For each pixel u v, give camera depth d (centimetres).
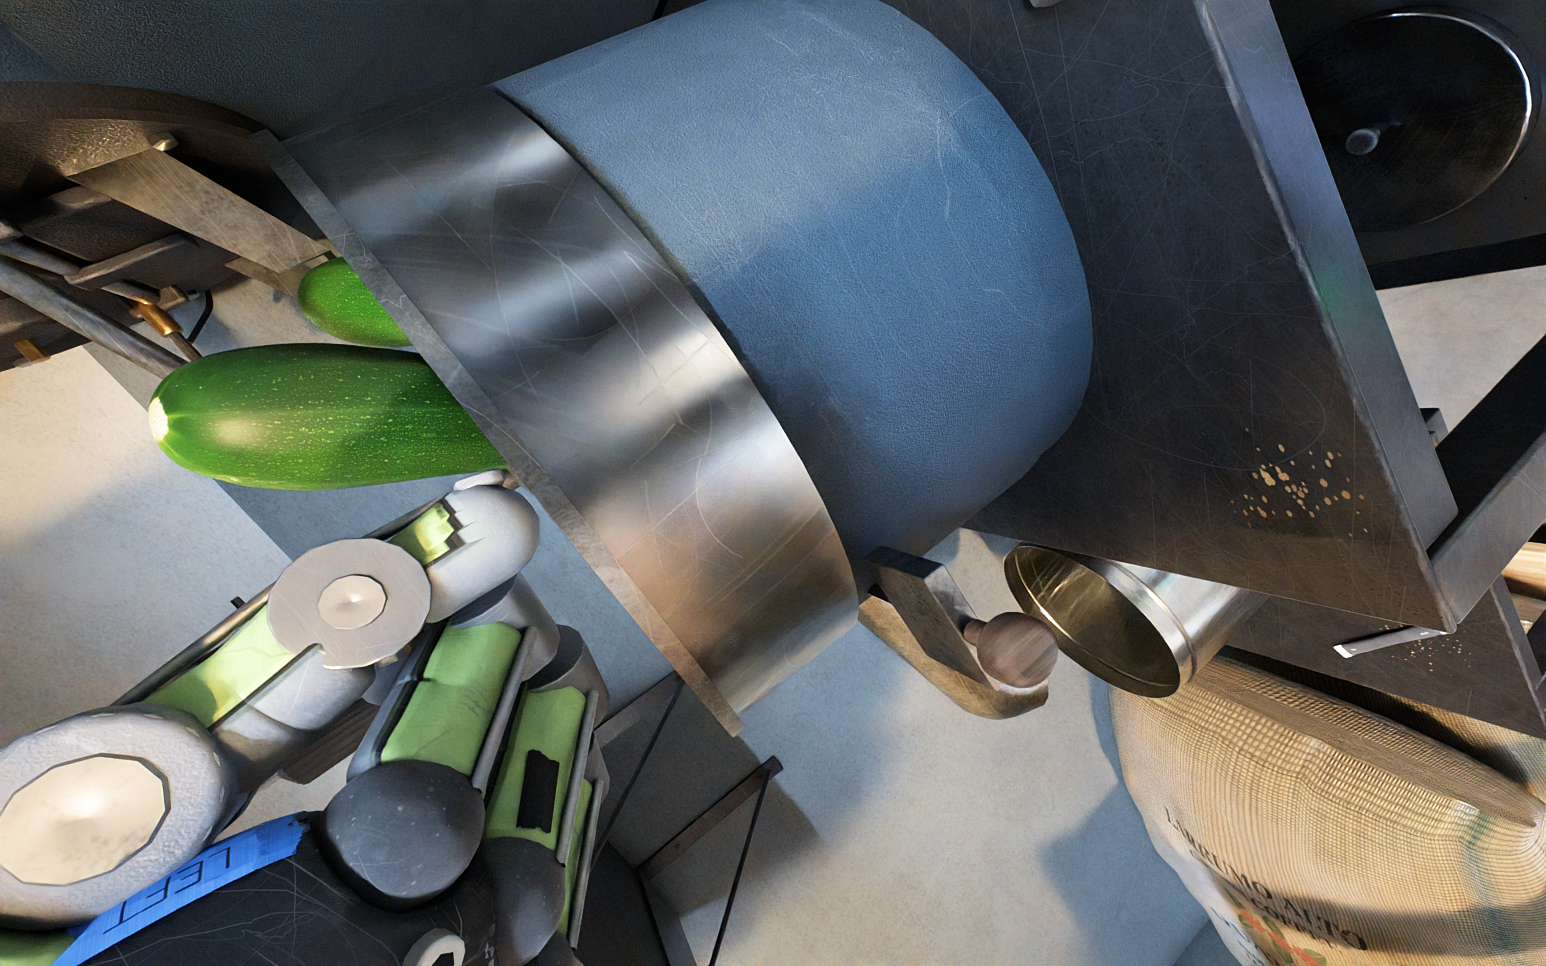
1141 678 62.8
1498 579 50.9
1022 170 32.9
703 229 27.3
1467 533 32.2
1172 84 26.4
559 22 43.3
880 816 95.0
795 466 27.9
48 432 60.4
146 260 37.4
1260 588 39.6
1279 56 26.7
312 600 9.0
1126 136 29.1
